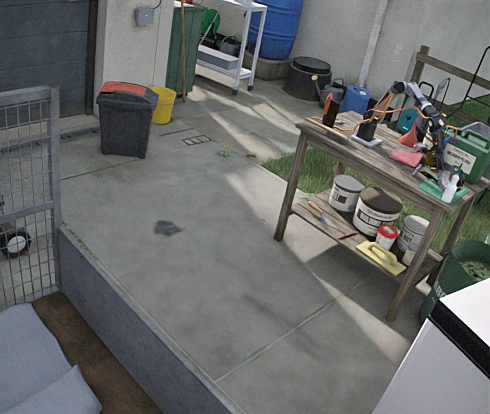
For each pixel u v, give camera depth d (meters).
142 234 2.793
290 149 4.142
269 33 5.369
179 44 4.330
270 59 5.576
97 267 1.468
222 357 2.136
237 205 3.236
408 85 2.208
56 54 3.568
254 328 2.322
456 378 1.240
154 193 3.185
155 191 3.208
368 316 2.527
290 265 2.788
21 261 2.411
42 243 2.563
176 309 2.339
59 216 1.585
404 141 2.632
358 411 1.996
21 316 1.593
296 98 5.317
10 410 1.226
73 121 3.906
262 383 2.050
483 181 2.420
